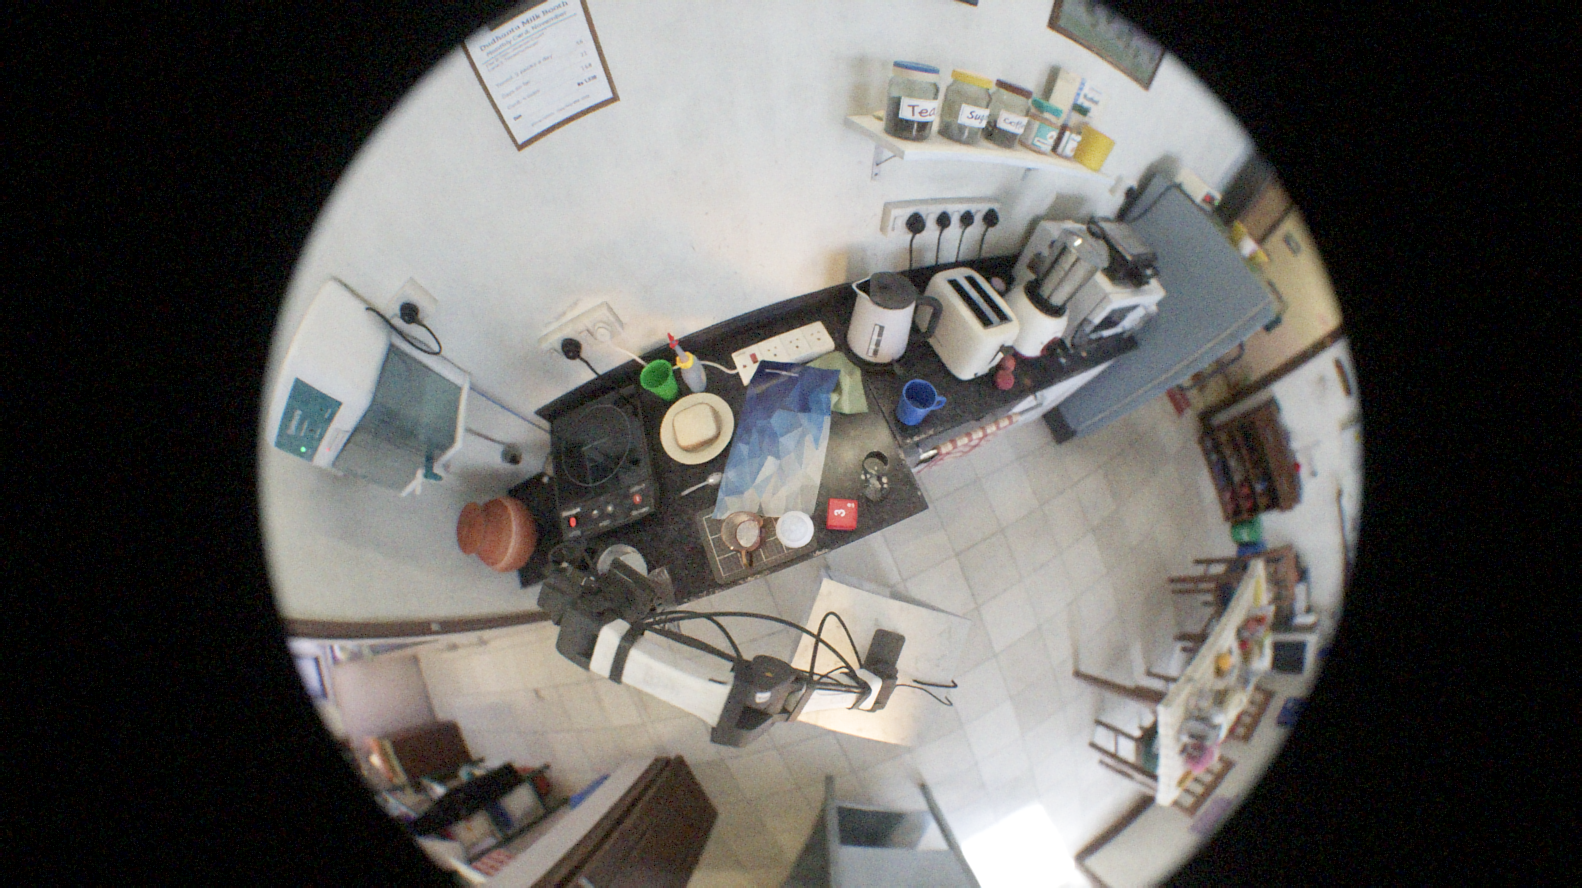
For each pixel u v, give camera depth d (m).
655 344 0.772
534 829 0.668
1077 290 0.574
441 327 0.372
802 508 0.726
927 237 0.738
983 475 1.614
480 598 0.762
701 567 0.697
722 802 1.140
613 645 0.299
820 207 0.570
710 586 0.685
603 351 0.704
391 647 0.540
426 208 0.180
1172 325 0.710
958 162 0.509
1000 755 1.170
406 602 0.449
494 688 1.263
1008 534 1.523
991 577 1.466
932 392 0.710
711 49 0.204
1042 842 0.880
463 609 0.666
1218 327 0.516
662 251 0.535
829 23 0.193
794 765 1.220
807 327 0.821
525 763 1.108
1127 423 1.684
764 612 1.456
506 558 0.729
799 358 0.806
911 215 0.611
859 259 0.757
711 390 0.818
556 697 1.289
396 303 0.240
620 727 1.262
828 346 0.807
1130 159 0.441
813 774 1.202
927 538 1.535
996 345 0.661
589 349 0.636
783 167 0.454
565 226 0.382
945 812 1.077
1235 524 1.350
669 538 0.716
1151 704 0.687
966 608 1.430
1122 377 1.052
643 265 0.545
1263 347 1.194
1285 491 0.762
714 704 0.297
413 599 0.480
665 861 0.603
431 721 1.013
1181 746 0.472
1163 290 0.683
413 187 0.133
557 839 0.451
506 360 0.554
